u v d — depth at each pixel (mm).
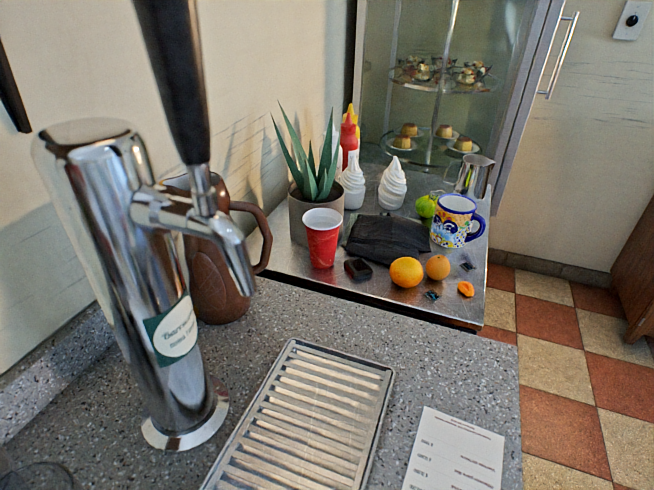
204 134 248
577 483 1305
